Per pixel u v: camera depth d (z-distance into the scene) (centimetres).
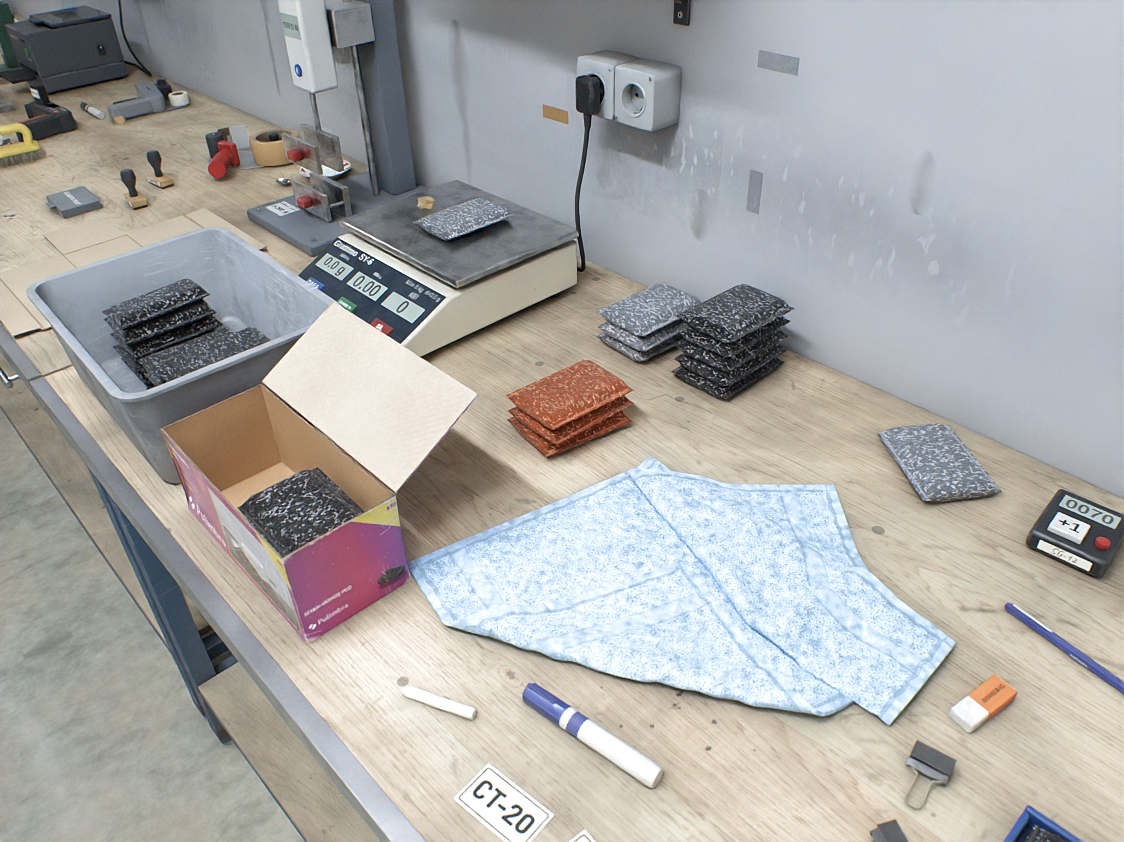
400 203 138.1
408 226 130.7
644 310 117.0
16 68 259.3
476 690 75.8
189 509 95.7
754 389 112.0
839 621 78.3
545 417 98.4
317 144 152.2
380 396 87.0
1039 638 78.5
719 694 73.2
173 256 121.8
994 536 89.3
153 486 99.5
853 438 103.2
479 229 128.5
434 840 65.0
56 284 112.8
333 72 144.5
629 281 137.1
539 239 125.6
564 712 71.8
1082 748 69.4
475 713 73.6
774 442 103.0
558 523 92.1
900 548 88.3
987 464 98.6
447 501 96.1
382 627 81.8
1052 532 85.8
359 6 141.6
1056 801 65.8
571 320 127.7
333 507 82.8
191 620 148.3
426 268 120.0
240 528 80.4
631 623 80.1
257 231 157.1
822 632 77.6
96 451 105.0
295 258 147.4
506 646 79.7
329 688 76.4
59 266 147.2
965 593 83.2
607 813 66.3
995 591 83.2
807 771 68.7
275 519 81.7
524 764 69.9
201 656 153.3
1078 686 74.2
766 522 89.4
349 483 87.8
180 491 98.6
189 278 124.4
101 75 244.1
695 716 73.1
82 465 208.1
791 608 78.2
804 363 116.7
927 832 64.3
